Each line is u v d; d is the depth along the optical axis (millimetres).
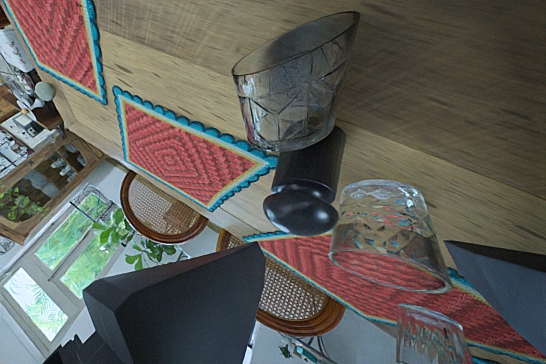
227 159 317
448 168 158
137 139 462
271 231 410
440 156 156
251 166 298
